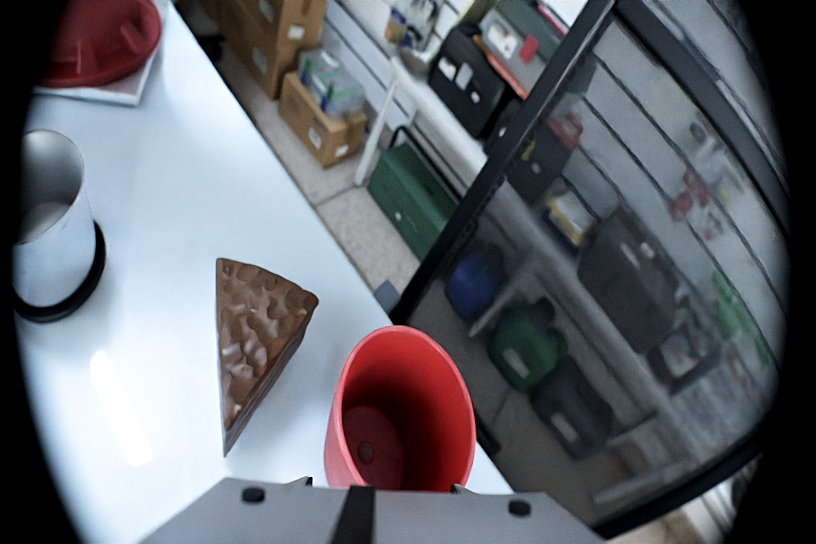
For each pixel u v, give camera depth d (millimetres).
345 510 72
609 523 503
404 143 1639
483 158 1214
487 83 1145
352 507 74
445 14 1413
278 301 266
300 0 1429
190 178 365
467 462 237
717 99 304
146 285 291
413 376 293
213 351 293
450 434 268
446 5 1398
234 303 247
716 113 308
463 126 1250
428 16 1405
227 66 1633
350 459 203
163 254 312
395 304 584
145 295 287
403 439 315
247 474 261
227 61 1651
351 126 1562
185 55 451
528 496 96
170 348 277
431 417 289
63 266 222
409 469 299
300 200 420
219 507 75
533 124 421
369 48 1701
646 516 459
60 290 229
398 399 311
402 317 638
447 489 230
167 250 316
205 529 65
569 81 389
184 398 265
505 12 1041
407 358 285
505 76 1088
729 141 307
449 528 77
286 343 255
